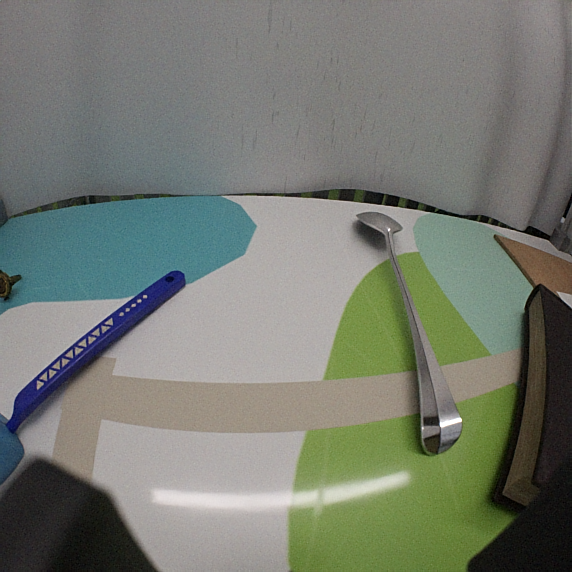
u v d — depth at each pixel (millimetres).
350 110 202
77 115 162
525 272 178
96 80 141
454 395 96
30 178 180
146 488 62
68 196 213
